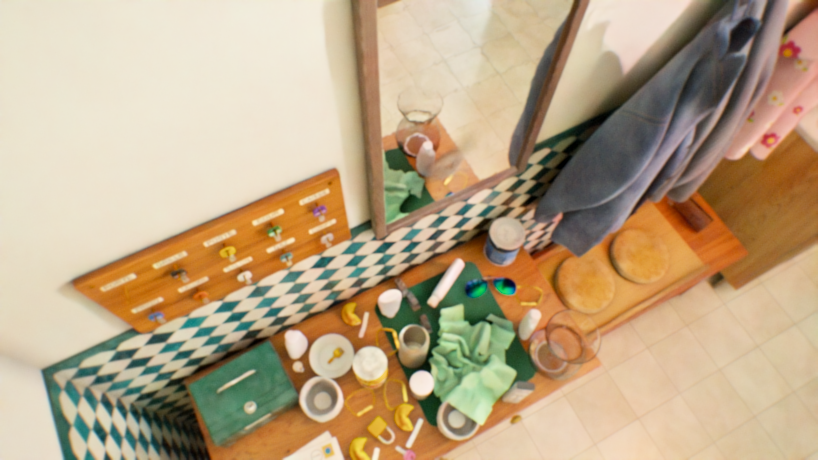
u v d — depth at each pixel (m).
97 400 1.167
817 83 1.365
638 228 1.951
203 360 1.338
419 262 1.494
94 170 0.665
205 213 0.845
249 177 0.823
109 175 0.684
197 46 0.589
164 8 0.536
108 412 1.193
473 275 1.487
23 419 0.880
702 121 1.132
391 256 1.360
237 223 0.875
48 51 0.516
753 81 1.085
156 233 0.828
